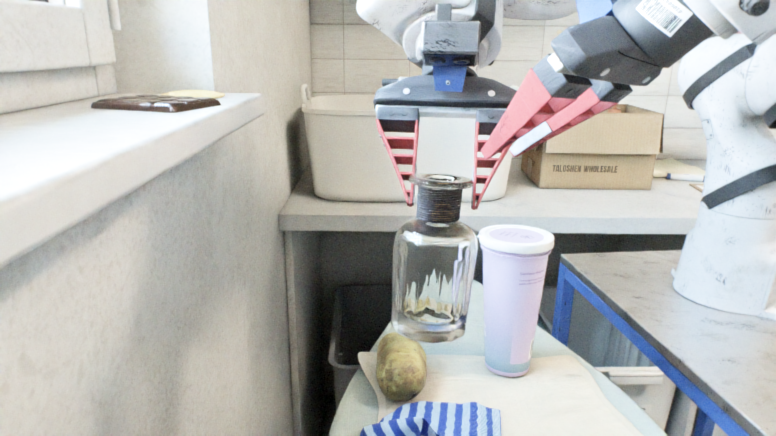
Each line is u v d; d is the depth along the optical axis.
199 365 0.665
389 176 1.215
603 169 1.355
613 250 1.848
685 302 0.827
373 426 0.524
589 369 0.653
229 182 0.788
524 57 1.651
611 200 1.277
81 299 0.402
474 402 0.576
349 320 1.789
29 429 0.344
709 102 0.786
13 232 0.239
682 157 1.743
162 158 0.399
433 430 0.520
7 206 0.236
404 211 1.179
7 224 0.235
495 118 0.446
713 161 0.797
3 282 0.319
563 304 1.022
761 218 0.764
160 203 0.544
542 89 0.308
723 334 0.736
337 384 1.353
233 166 0.808
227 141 0.776
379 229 1.159
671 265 0.967
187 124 0.457
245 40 0.872
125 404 0.473
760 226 0.767
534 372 0.644
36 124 0.441
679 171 1.509
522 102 0.326
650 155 1.340
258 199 0.973
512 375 0.629
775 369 0.657
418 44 0.477
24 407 0.339
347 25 1.624
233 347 0.817
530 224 1.155
